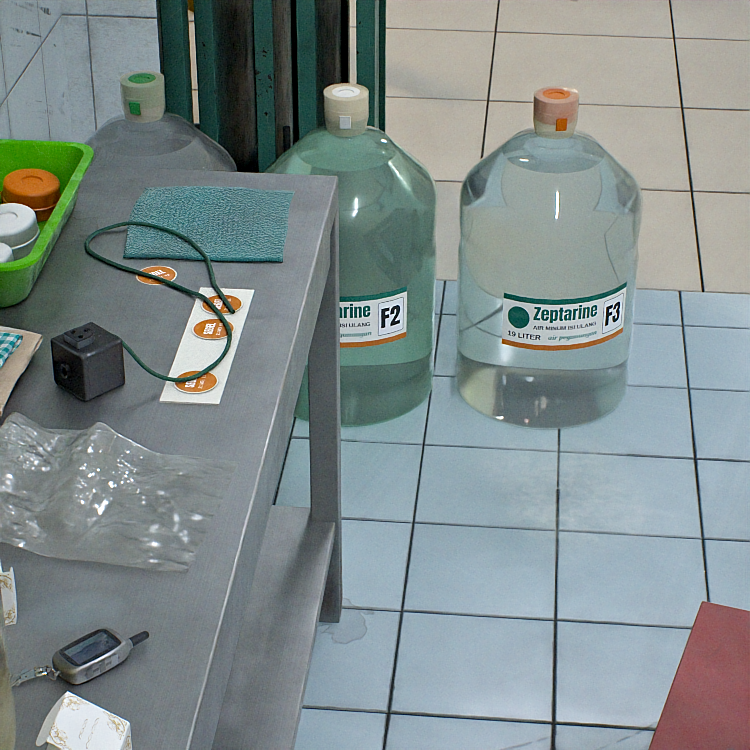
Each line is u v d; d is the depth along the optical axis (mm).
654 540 2609
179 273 1956
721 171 3642
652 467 2764
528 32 4278
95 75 2995
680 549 2591
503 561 2567
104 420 1712
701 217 3471
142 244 2003
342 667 2376
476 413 2890
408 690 2338
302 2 2991
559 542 2604
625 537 2615
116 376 1751
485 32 4279
